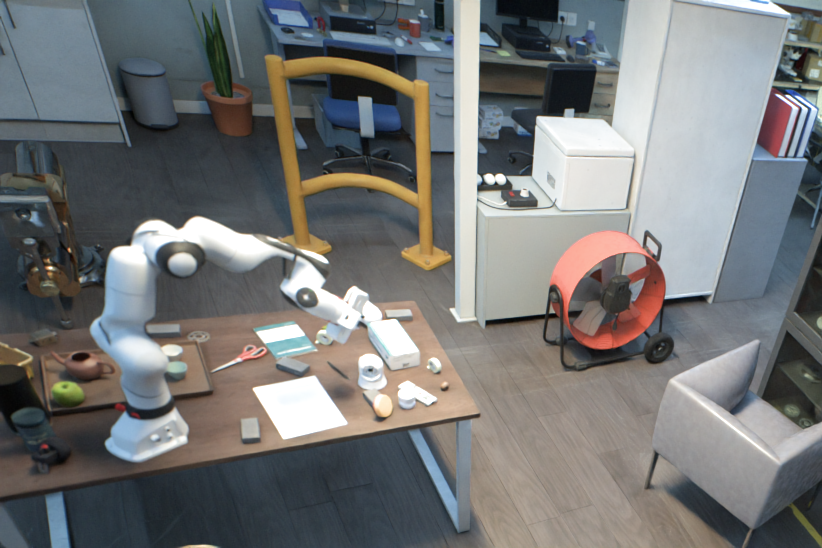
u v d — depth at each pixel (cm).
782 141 470.1
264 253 224.7
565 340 450.1
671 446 352.5
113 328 210.9
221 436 244.4
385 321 296.3
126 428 226.7
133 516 297.8
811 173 633.5
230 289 407.8
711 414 327.0
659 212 454.2
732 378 357.6
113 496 301.6
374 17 546.2
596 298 424.8
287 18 500.3
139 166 465.3
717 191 467.0
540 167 424.4
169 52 498.3
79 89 445.1
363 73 407.7
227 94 503.6
